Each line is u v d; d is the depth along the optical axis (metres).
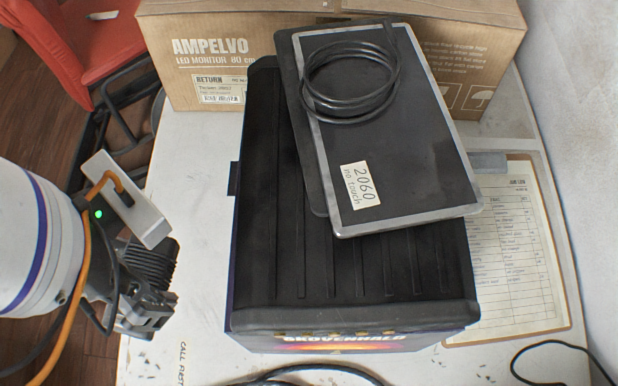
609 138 0.543
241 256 0.377
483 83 0.648
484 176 0.681
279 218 0.384
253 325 0.336
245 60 0.626
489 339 0.553
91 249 0.278
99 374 1.162
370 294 0.351
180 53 0.612
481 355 0.545
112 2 1.306
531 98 0.794
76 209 0.264
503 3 0.566
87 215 0.267
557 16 0.665
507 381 0.525
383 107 0.409
